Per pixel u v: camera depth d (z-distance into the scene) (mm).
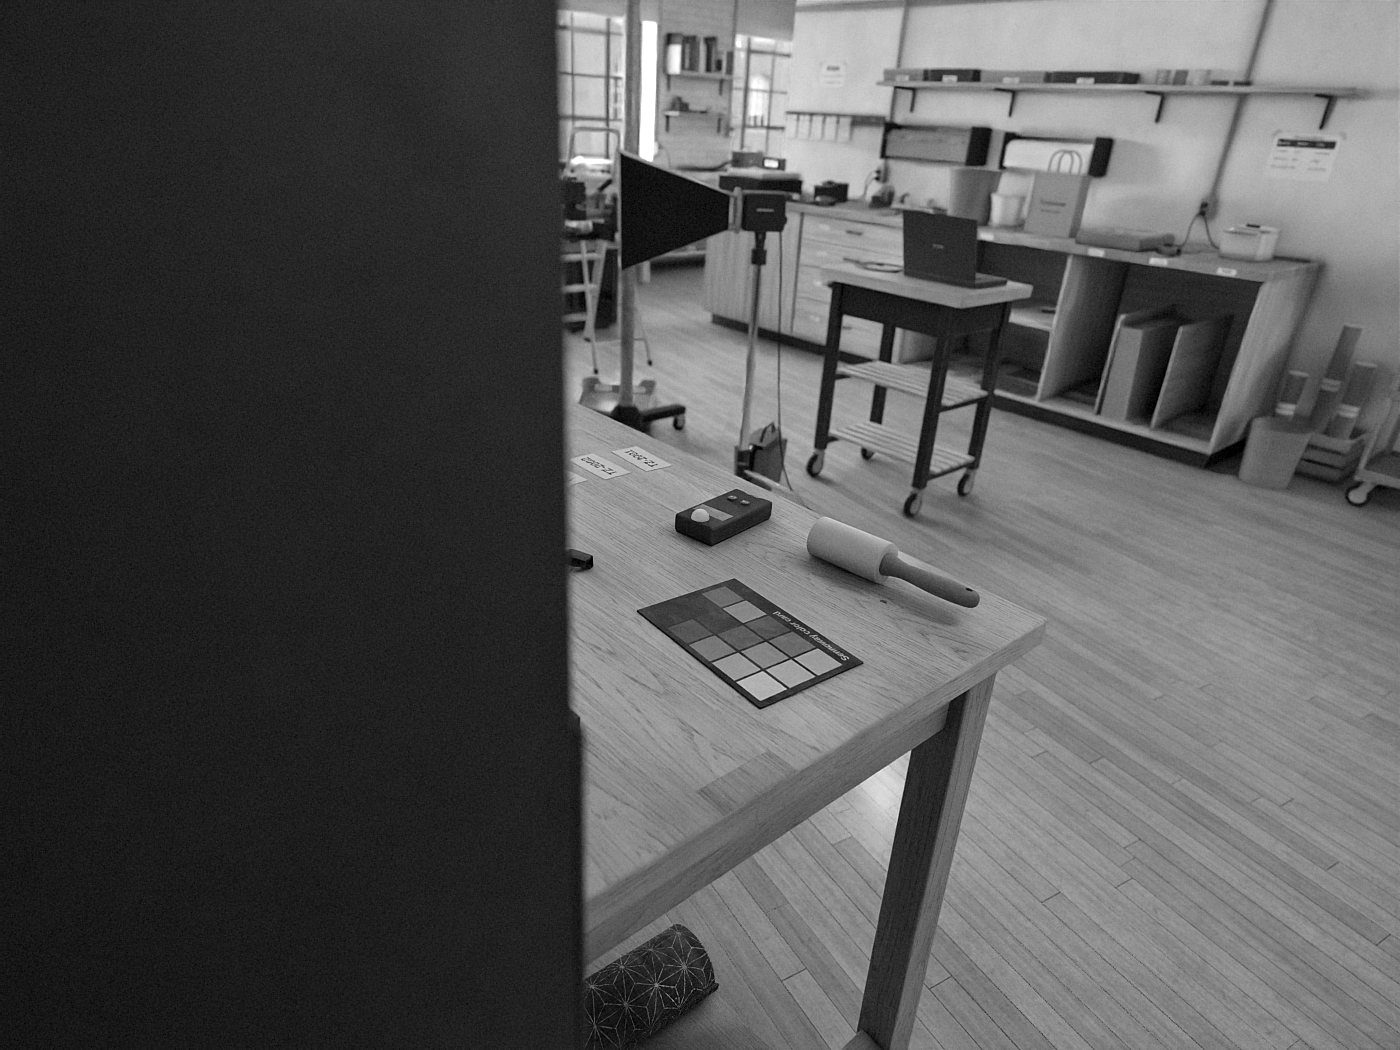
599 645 898
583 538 1119
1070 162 4769
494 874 305
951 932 1689
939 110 5429
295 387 202
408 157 200
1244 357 3919
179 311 181
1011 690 2432
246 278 187
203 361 187
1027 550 3256
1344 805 2083
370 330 209
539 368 243
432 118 201
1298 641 2763
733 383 5077
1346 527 3622
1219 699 2450
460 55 200
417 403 223
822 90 6040
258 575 212
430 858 282
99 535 186
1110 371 4393
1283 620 2880
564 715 300
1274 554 3343
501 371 236
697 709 811
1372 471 3815
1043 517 3545
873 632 951
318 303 199
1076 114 4832
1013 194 4796
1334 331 4200
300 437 207
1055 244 4342
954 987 1582
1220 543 3408
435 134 202
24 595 181
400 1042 304
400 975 292
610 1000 1201
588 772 726
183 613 203
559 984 354
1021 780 2096
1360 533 3573
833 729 795
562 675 292
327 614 228
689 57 7950
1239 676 2561
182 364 185
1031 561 3173
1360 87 3912
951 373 5107
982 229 4715
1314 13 3968
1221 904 1790
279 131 182
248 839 236
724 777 729
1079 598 2939
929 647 930
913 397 5018
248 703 222
